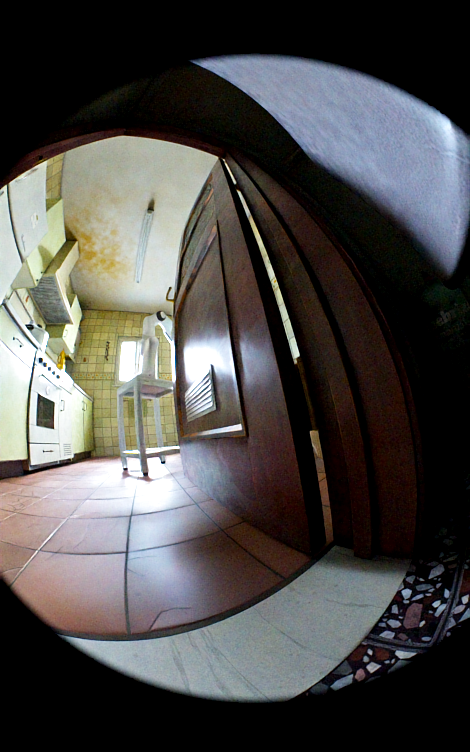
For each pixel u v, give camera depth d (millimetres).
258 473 272
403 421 141
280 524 223
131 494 506
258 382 274
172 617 66
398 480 135
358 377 186
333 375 200
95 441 1951
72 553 109
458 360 280
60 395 1038
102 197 854
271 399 249
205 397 480
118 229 1339
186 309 753
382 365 162
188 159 853
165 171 907
